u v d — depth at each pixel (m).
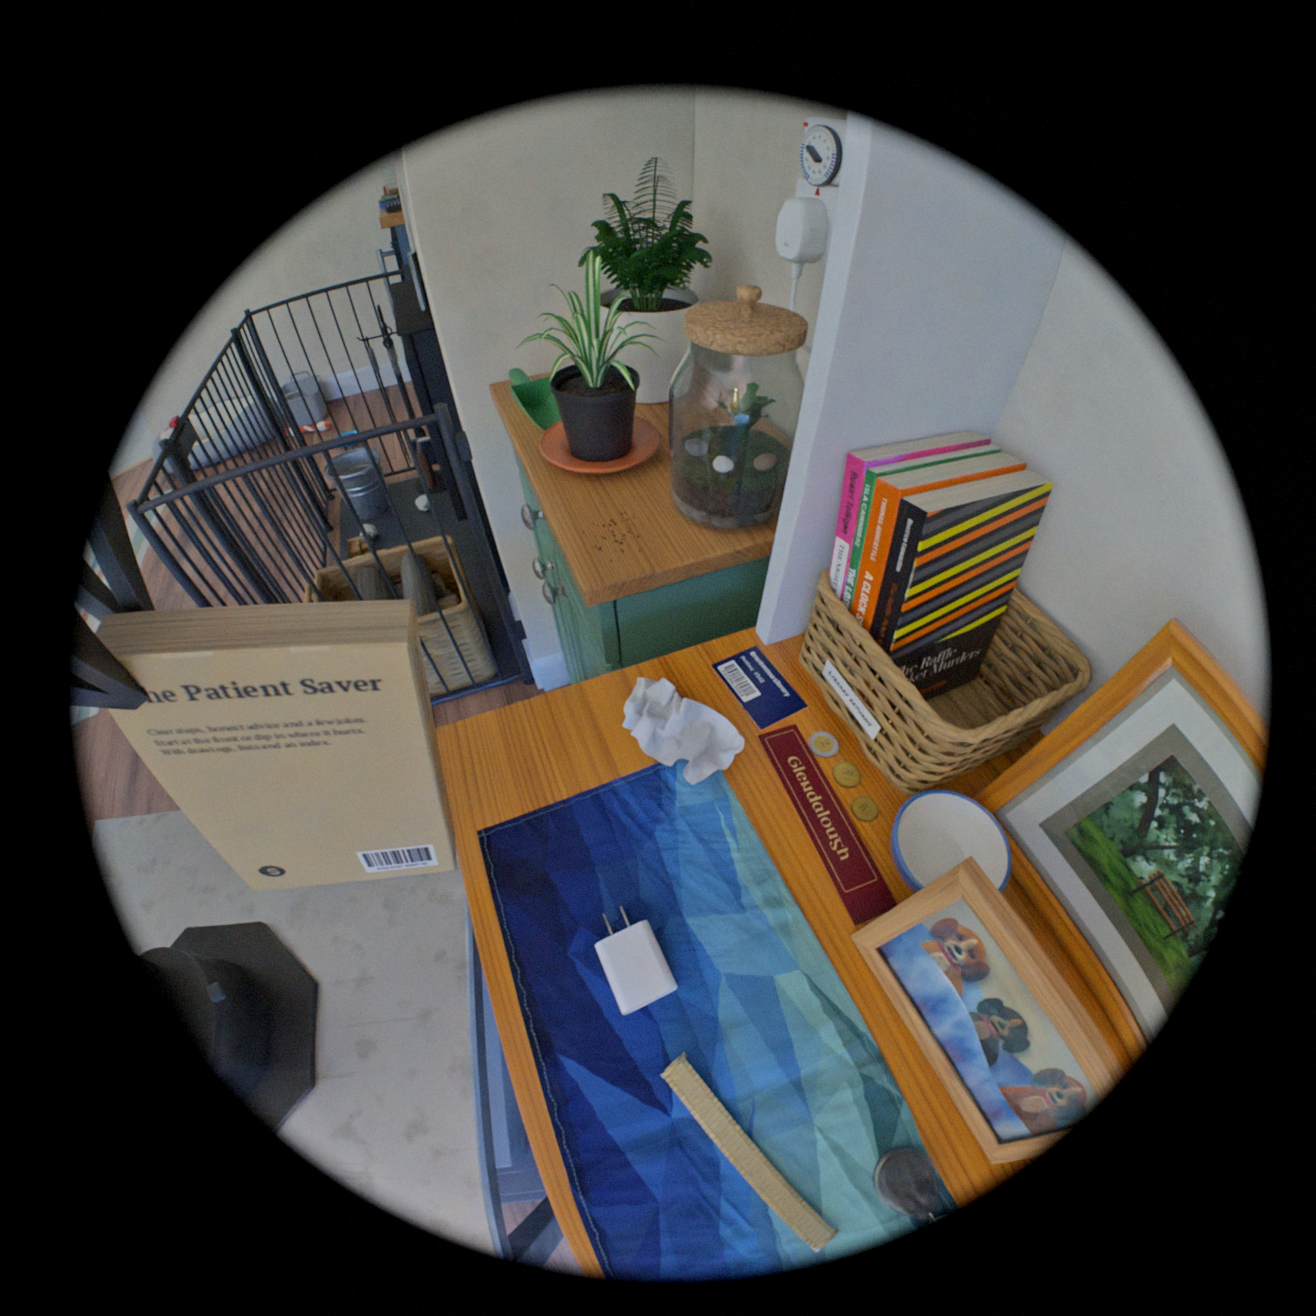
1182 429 0.271
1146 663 0.275
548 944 0.354
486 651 1.342
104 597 0.167
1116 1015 0.306
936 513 0.317
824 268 0.519
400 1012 0.396
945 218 0.254
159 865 0.454
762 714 0.472
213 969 0.349
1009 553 0.376
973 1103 0.278
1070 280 0.298
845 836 0.403
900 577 0.357
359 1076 0.364
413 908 0.448
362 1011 0.394
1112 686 0.296
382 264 1.529
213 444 1.038
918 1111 0.290
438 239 0.612
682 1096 0.295
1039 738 0.458
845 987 0.338
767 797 0.423
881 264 0.267
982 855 0.379
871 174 0.224
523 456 0.634
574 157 0.593
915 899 0.298
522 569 1.092
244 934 0.415
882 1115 0.290
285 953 0.409
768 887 0.379
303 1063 0.358
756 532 0.544
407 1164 0.327
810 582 0.471
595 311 0.497
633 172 0.634
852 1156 0.276
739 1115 0.292
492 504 0.953
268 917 0.435
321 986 0.403
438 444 1.224
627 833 0.403
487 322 0.721
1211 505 0.270
